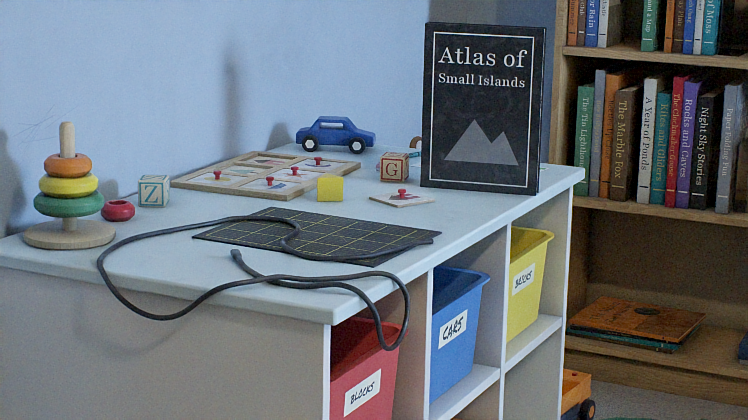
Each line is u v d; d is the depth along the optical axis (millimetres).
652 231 3473
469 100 2394
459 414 2466
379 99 3196
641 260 3500
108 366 1958
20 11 2073
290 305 1797
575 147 3239
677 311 3423
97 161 2284
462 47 2377
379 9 3140
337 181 2326
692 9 3054
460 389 2310
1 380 2051
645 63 3396
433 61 2395
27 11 2087
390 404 2087
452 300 2223
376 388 2028
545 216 2667
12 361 2035
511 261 2449
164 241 2069
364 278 1906
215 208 2271
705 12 3053
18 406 2047
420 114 3410
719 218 3099
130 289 1906
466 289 2282
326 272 1930
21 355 2025
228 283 1839
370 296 1856
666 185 3158
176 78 2457
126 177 2361
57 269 1953
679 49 3099
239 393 1870
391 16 3199
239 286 1859
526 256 2537
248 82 2675
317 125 2724
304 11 2836
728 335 3381
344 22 2997
